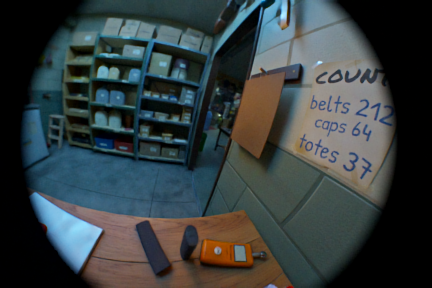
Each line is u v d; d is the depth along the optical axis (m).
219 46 1.167
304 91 0.232
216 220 0.278
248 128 0.413
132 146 1.595
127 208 0.825
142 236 0.160
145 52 1.216
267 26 0.353
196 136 1.695
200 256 0.157
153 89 1.730
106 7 0.677
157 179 1.425
